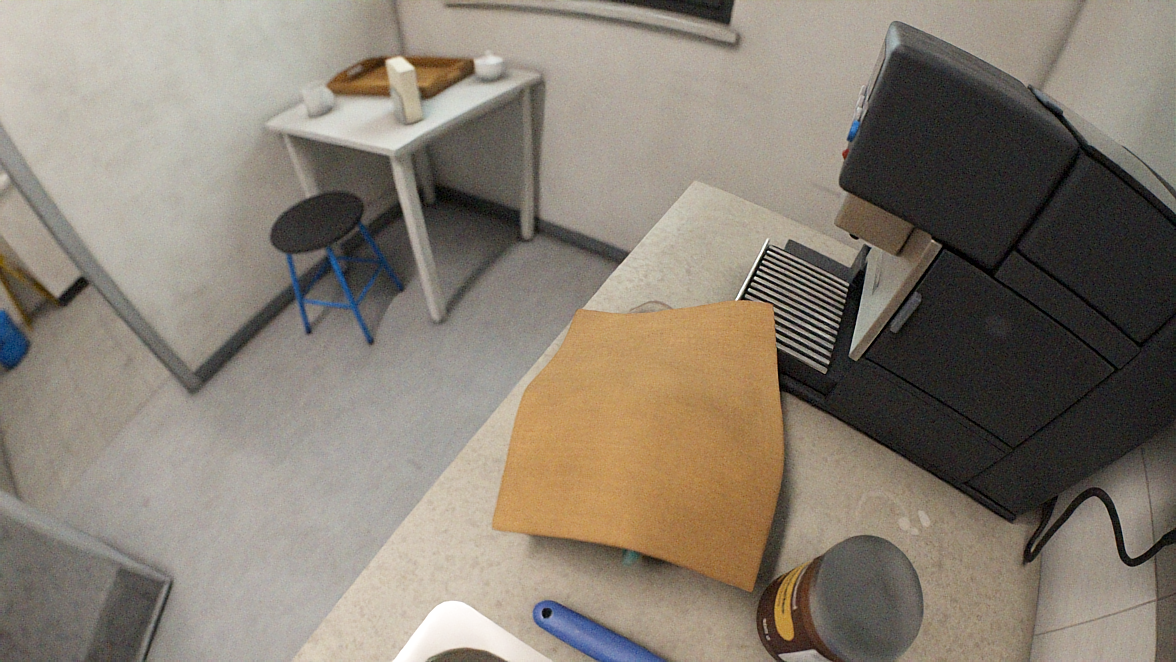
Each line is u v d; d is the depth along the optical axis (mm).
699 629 332
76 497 1294
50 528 739
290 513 1303
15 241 1449
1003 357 264
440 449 1423
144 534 1239
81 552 821
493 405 1507
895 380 350
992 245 220
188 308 1378
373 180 1838
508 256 1900
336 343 1660
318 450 1420
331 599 1170
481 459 414
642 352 421
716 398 344
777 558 360
